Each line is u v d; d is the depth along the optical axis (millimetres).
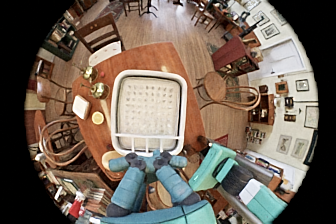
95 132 267
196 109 392
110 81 278
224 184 178
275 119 910
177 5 958
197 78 1199
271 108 928
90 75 206
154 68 328
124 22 735
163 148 303
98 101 267
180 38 1081
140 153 265
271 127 1034
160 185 1147
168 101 313
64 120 244
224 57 966
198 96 1217
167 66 342
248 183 111
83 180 188
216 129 1364
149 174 79
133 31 841
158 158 74
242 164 241
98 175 251
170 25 1003
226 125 1444
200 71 1209
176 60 351
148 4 500
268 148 1021
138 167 57
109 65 266
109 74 272
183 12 1036
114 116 237
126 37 829
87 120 250
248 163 215
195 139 402
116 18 634
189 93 378
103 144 281
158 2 796
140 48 299
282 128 657
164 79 302
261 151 1253
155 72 263
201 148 418
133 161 62
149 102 295
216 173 267
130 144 284
